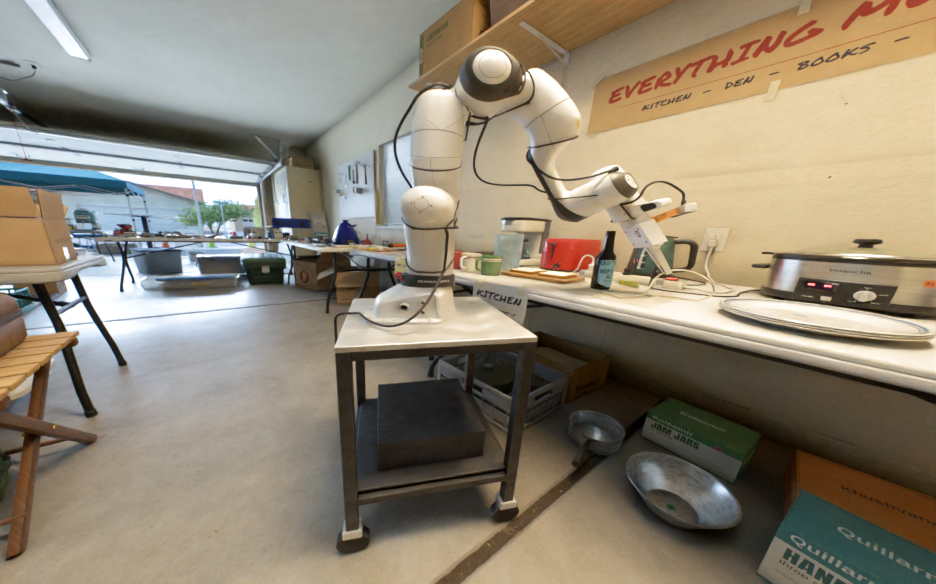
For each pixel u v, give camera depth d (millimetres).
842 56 876
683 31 1146
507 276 1117
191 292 3205
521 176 1814
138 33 2231
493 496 835
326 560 659
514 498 751
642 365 1422
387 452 687
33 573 617
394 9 1902
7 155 4641
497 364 1437
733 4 1034
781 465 988
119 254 6697
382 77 2752
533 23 1296
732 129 1078
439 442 713
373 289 3004
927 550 571
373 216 3451
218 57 2514
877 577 522
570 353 1608
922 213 813
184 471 884
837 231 928
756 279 1082
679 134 1197
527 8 1211
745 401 1150
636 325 668
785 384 1060
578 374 1291
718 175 1123
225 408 1195
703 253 1189
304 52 2401
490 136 1961
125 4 1938
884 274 665
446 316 704
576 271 1296
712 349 1207
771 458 1019
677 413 1064
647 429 1086
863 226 889
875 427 921
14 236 953
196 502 787
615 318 686
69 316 2270
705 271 1191
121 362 1507
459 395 889
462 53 1529
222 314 2452
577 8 1202
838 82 890
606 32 1337
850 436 962
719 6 1062
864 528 612
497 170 1954
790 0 938
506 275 1144
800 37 931
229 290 3367
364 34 2155
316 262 3384
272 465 917
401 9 1900
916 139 806
